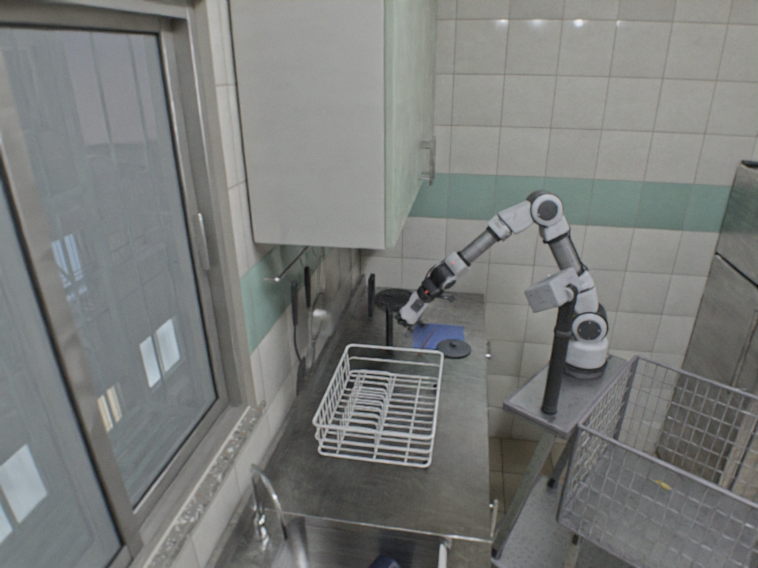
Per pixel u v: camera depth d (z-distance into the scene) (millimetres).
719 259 1987
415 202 2196
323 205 1063
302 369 1364
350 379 1685
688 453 2124
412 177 1358
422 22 1357
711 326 2014
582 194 2057
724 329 1908
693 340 2168
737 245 1850
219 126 953
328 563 1230
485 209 2155
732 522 1502
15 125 540
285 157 1034
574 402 1539
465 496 1221
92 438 699
